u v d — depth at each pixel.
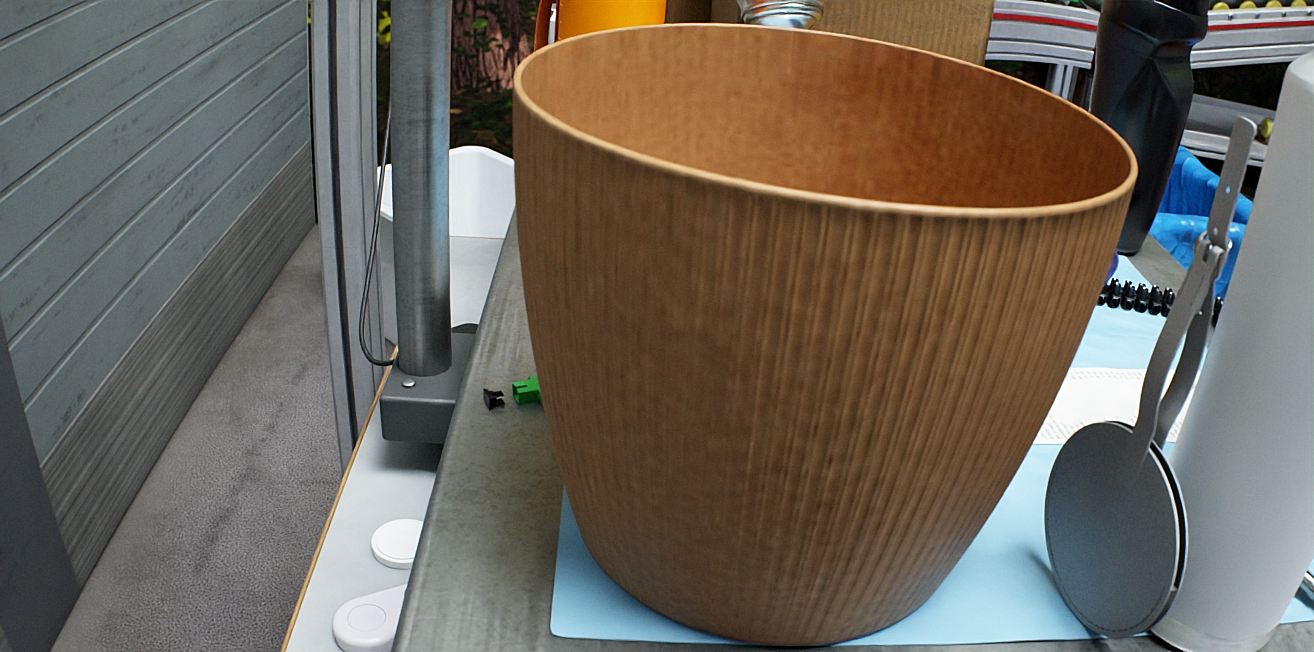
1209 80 2.558
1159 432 0.333
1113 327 0.605
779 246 0.253
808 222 0.249
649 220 0.265
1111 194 0.273
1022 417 0.306
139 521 1.563
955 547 0.341
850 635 0.354
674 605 0.350
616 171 0.266
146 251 1.629
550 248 0.300
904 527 0.311
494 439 0.450
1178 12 0.613
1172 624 0.353
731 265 0.260
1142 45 0.632
